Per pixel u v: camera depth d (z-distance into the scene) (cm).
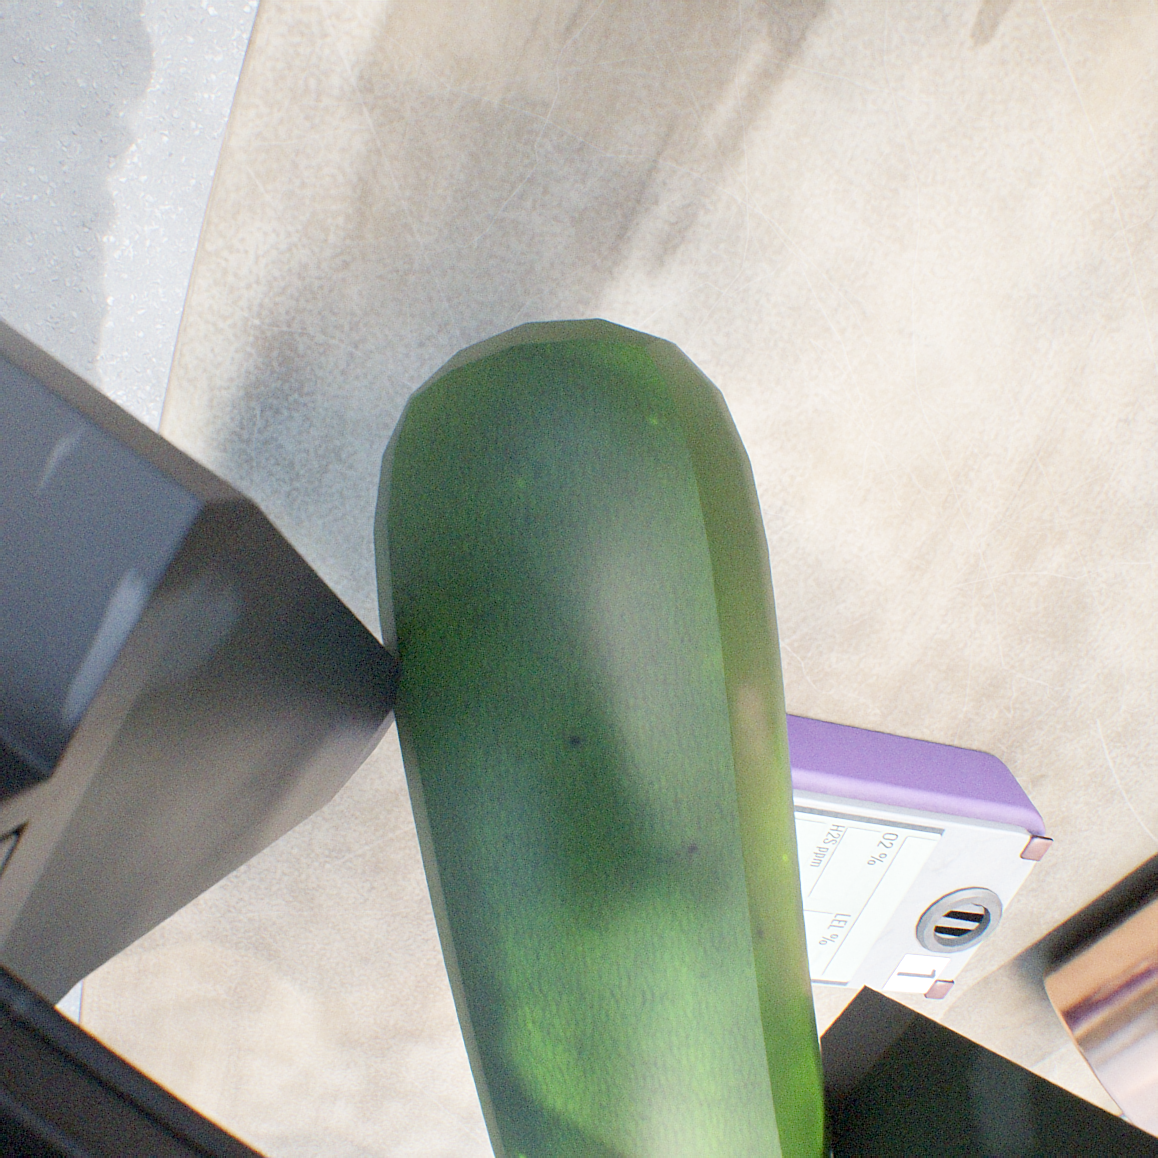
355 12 18.1
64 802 5.2
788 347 22.0
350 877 28.7
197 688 6.0
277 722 7.7
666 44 18.8
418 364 21.7
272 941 29.8
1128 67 19.2
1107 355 22.4
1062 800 29.2
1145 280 21.6
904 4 18.5
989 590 25.4
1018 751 28.1
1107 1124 7.7
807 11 18.6
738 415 22.7
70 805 5.3
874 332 21.9
